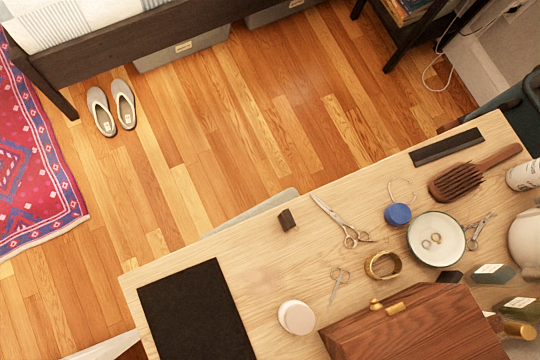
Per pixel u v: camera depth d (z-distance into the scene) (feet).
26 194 4.320
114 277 4.131
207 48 4.741
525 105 2.149
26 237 4.198
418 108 4.549
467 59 4.422
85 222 4.265
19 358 3.954
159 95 4.603
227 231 1.740
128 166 4.407
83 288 4.107
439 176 1.748
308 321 1.483
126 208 4.298
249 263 1.708
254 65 4.686
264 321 1.653
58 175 4.354
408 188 1.781
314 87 4.616
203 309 1.653
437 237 1.710
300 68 4.673
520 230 1.634
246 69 4.674
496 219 1.746
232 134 4.488
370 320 1.427
